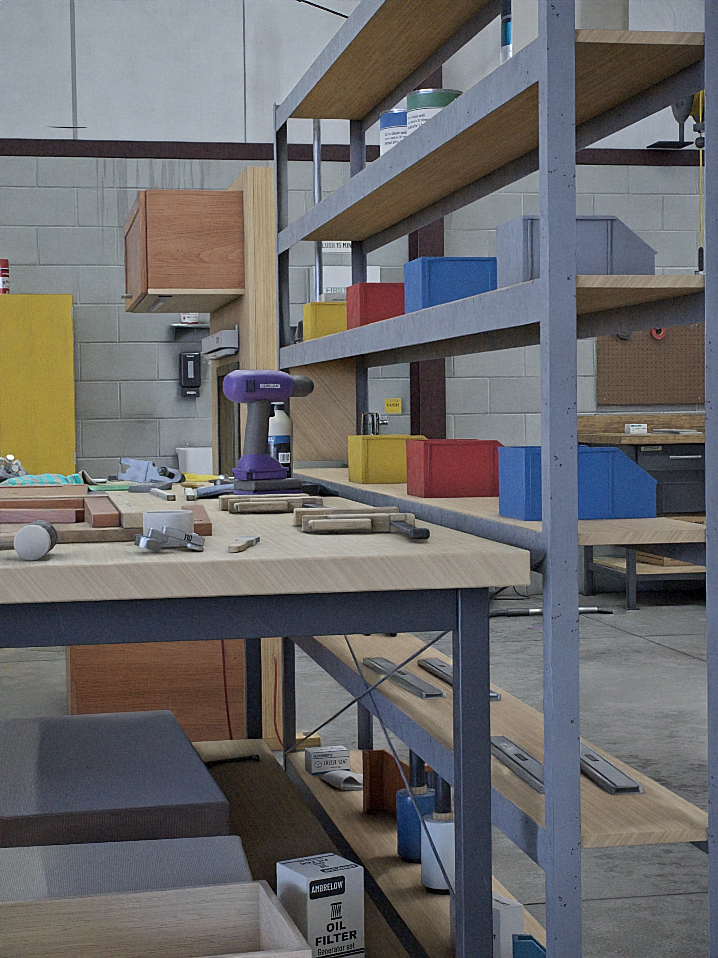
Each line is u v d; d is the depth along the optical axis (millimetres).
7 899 2683
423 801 3338
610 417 9291
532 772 2386
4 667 6915
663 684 6279
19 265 8706
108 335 8799
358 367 4439
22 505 2685
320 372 4409
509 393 9220
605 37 2048
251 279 5081
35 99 8857
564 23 2034
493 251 9173
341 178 9004
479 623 2094
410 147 2793
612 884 3674
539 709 5792
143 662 5123
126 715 4145
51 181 8716
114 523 2312
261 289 5089
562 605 2061
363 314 3452
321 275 4431
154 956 2487
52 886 2752
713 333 2085
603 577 9362
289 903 2566
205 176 8863
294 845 3271
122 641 2020
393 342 2959
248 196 5070
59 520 2403
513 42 2365
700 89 2161
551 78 2033
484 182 3207
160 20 8935
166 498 3293
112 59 8905
